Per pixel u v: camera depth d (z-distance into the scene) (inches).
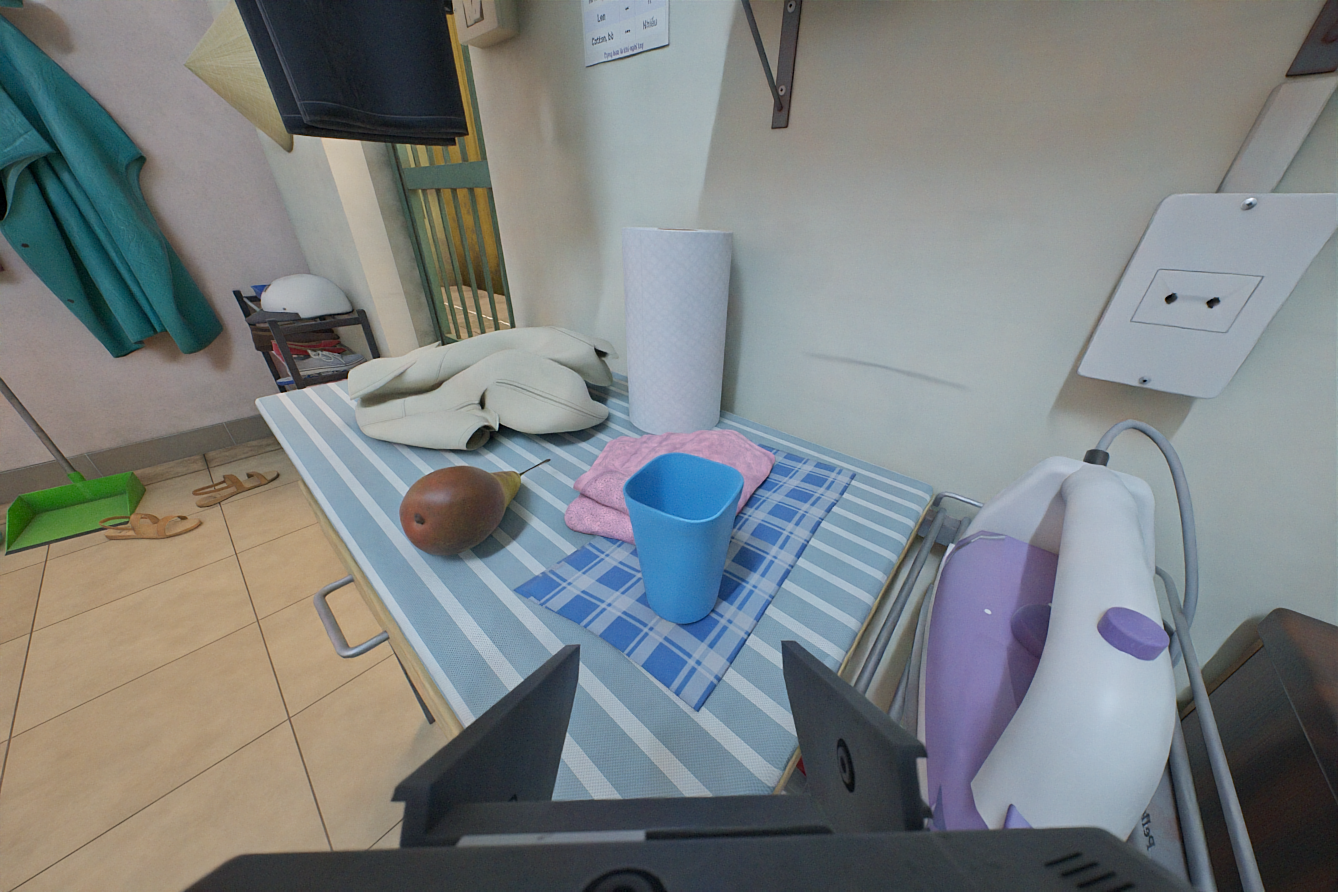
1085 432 14.15
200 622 45.98
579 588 11.72
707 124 18.92
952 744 7.68
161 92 61.27
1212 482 12.64
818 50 15.24
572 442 19.37
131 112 59.95
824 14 14.75
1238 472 12.23
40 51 51.70
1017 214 13.35
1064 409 14.29
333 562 54.34
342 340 82.31
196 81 63.25
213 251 69.89
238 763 34.59
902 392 17.52
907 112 14.22
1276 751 10.84
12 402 55.50
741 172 18.68
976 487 16.96
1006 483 16.21
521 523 14.22
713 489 10.87
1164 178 11.24
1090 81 11.47
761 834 2.03
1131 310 11.48
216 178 67.65
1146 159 11.32
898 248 15.79
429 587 11.69
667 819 2.10
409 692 40.12
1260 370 11.32
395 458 17.61
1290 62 9.53
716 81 17.99
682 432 20.18
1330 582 11.83
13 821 30.92
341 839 30.67
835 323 18.33
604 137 22.95
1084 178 12.16
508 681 9.43
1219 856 11.16
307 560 54.49
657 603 10.53
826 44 15.02
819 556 13.31
